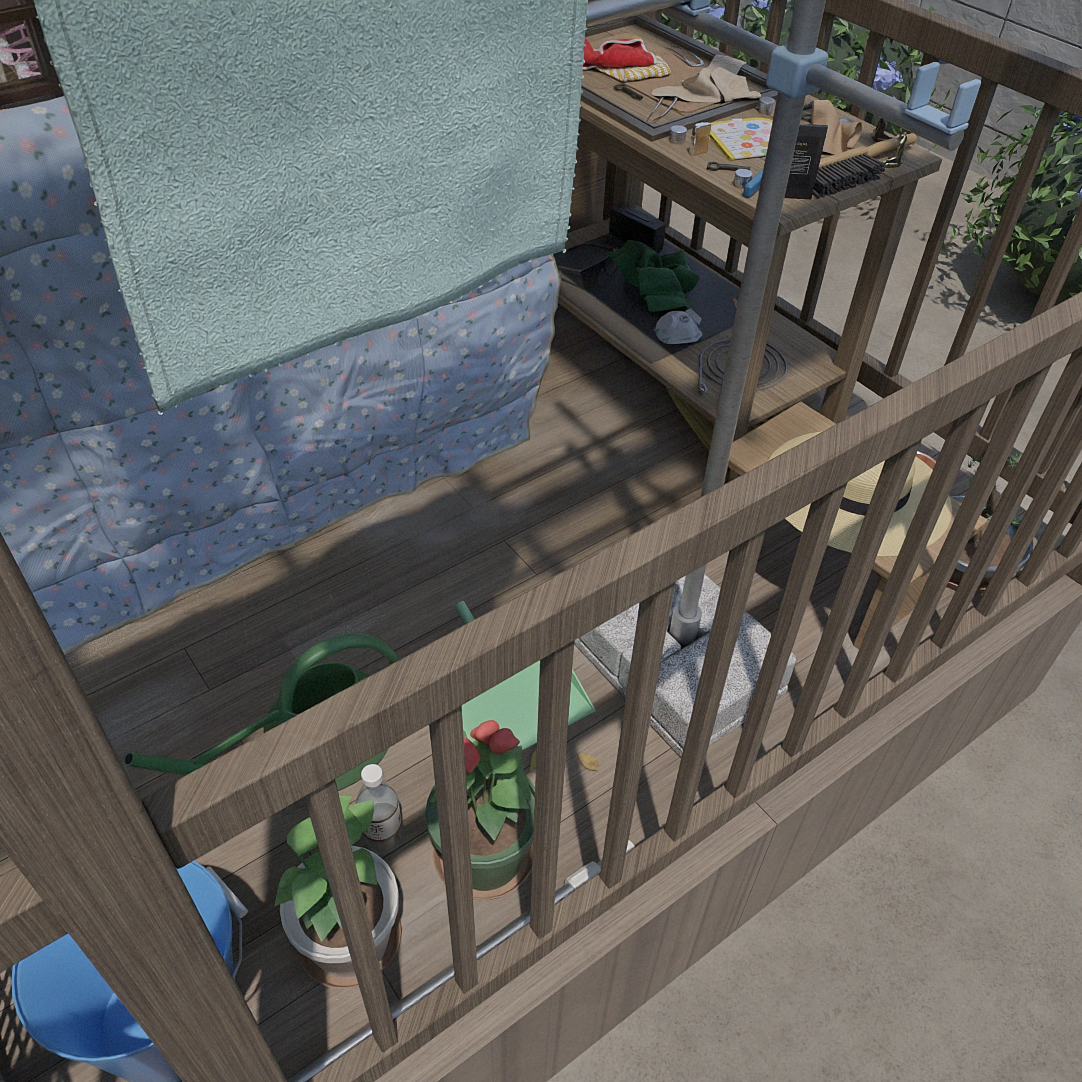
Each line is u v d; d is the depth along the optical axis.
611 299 2.482
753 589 2.110
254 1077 1.054
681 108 2.070
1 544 0.490
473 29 0.617
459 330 1.210
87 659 1.948
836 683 1.950
